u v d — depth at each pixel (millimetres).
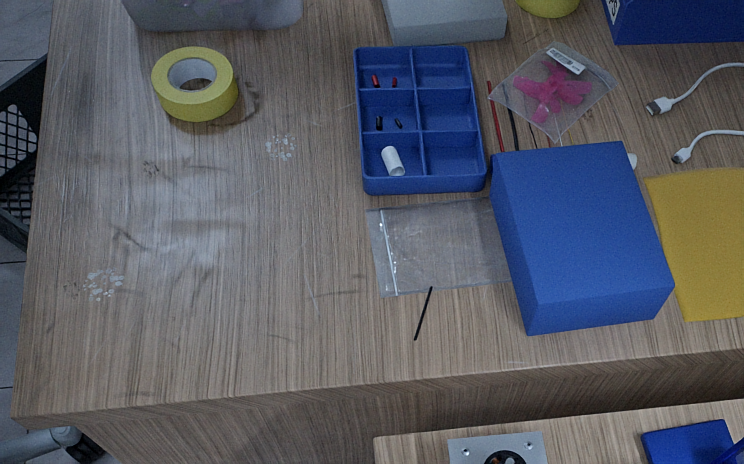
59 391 478
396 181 546
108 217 536
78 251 522
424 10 611
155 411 491
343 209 554
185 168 559
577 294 478
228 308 512
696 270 554
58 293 507
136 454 573
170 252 527
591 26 655
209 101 563
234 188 554
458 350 512
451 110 598
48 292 507
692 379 589
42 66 1349
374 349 508
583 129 604
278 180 560
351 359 503
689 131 612
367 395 516
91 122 570
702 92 632
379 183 546
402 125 588
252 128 579
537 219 500
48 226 529
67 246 523
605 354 519
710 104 626
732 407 441
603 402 611
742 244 567
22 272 1358
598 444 425
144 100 583
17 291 1342
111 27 612
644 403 628
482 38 631
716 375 588
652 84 631
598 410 628
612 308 500
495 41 638
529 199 507
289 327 510
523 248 490
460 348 513
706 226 572
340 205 555
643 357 522
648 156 597
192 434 550
